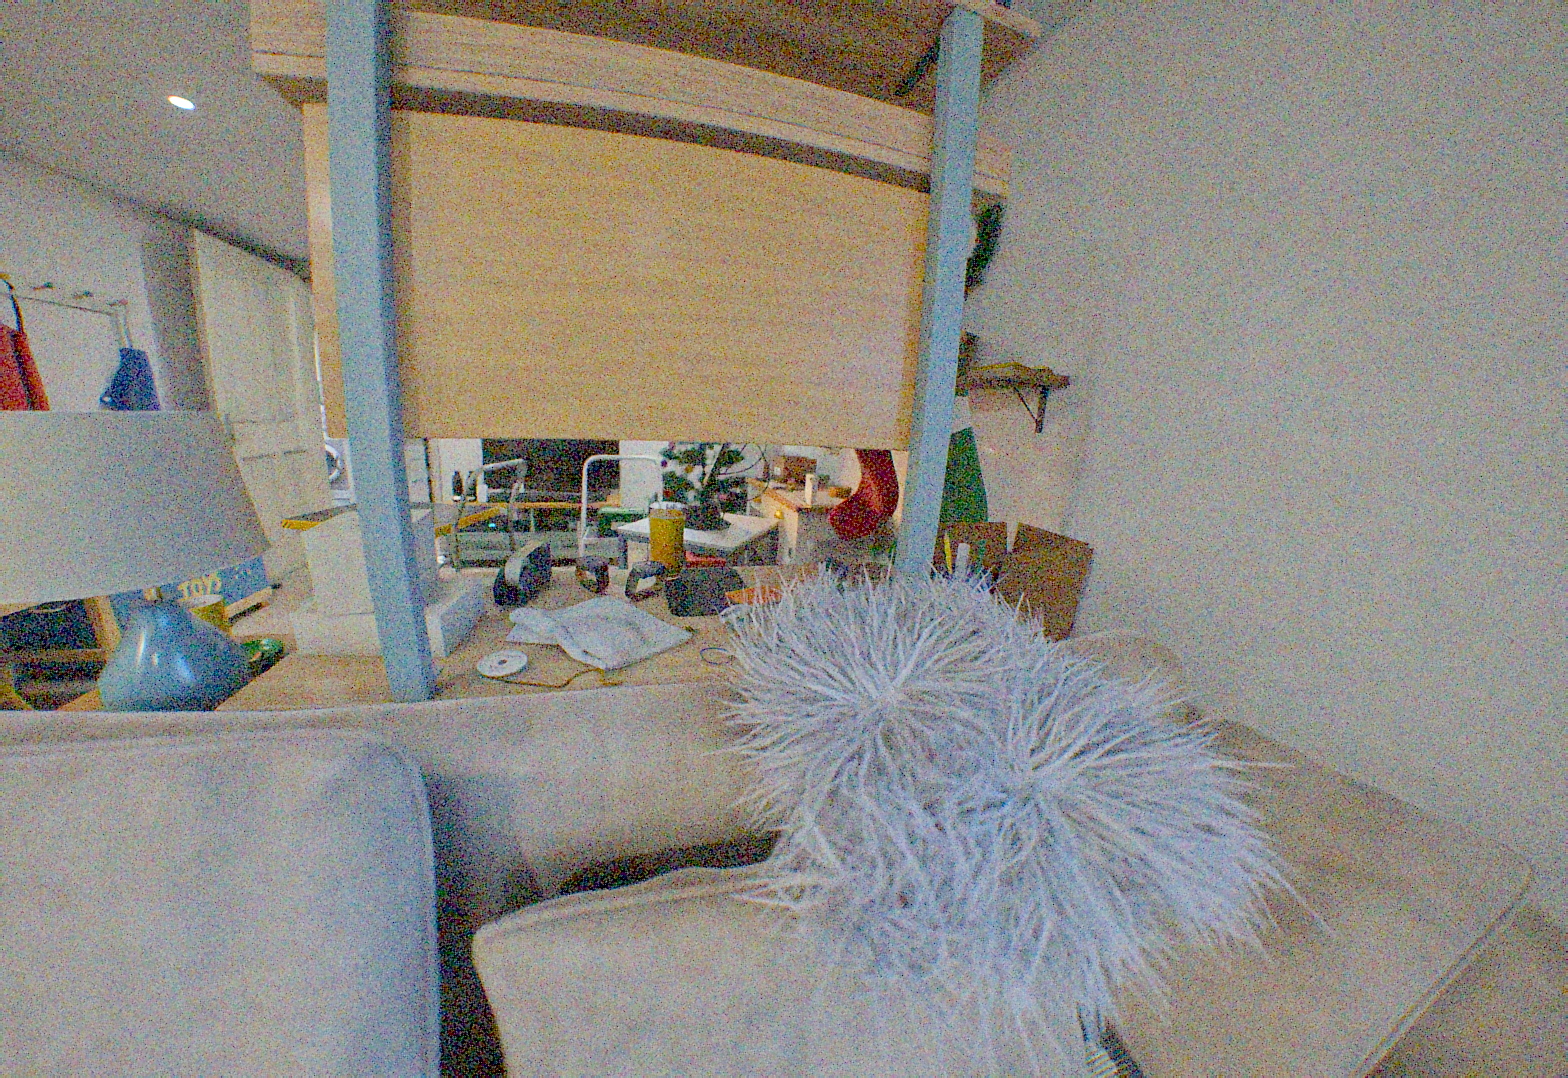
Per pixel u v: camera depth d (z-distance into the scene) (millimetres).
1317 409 548
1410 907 279
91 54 907
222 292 2020
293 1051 185
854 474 2047
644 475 3491
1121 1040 358
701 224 431
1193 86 656
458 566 1577
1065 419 980
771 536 1879
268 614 2036
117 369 1678
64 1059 155
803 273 466
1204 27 626
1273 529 604
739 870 324
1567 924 284
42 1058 152
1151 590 792
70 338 1488
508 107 378
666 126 412
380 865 230
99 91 1032
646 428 467
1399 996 260
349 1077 193
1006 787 289
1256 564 626
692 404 473
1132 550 831
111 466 375
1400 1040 296
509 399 428
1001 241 1133
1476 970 281
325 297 365
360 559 497
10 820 168
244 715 347
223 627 688
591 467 3175
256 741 230
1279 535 597
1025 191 1039
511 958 243
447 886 323
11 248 1275
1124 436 843
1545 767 354
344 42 301
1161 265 747
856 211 462
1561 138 331
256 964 193
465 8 423
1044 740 313
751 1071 262
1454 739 418
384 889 233
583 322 428
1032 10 850
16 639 1296
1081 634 942
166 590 1580
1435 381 435
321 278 361
